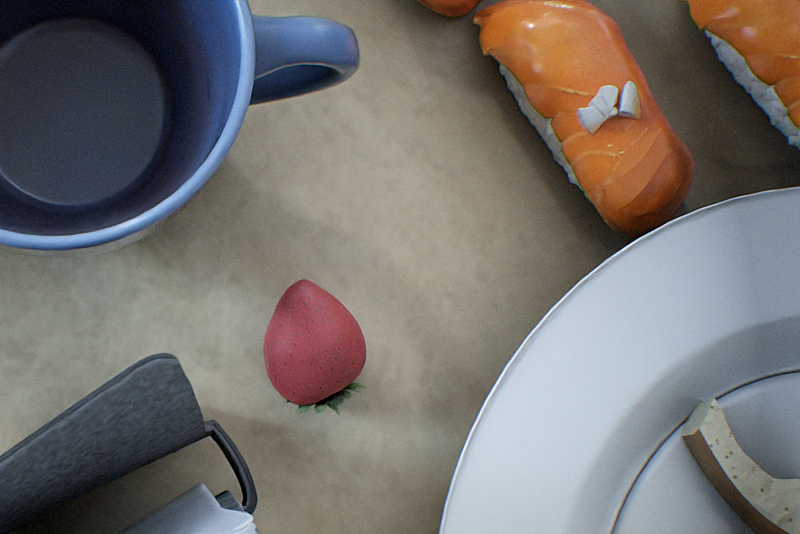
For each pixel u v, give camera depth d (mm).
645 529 342
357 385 342
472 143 356
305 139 356
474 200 355
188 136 338
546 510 333
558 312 333
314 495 349
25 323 353
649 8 359
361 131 357
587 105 333
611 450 337
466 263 354
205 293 353
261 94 331
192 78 338
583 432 334
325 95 357
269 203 355
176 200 294
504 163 356
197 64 335
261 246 354
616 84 332
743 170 356
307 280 332
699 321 337
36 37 350
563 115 337
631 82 330
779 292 337
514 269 354
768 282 337
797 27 335
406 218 355
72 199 347
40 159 348
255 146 356
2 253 354
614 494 341
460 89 358
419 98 357
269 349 333
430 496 350
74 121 348
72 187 347
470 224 355
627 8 359
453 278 354
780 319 338
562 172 356
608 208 339
